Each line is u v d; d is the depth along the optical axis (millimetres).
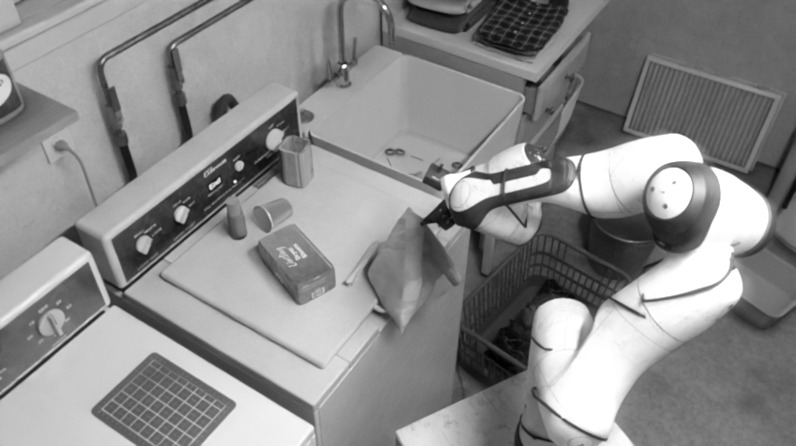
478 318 2657
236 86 2103
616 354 1029
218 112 1995
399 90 2615
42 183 1650
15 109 1298
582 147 3583
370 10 2573
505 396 1497
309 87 2428
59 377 1507
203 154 1772
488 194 1218
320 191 1904
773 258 2897
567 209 3256
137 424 1428
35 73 1528
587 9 2719
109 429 1423
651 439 2440
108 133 1760
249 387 1499
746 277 2969
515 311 2824
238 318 1604
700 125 3478
